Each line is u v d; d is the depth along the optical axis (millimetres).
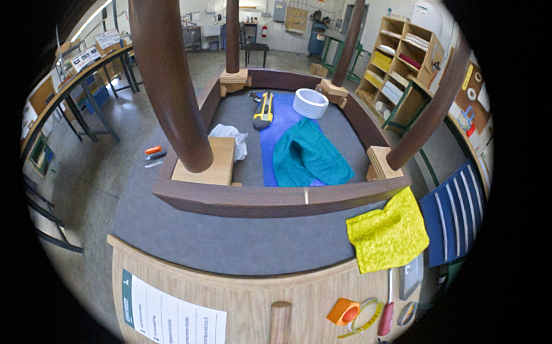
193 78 1831
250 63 2377
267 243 169
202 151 132
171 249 144
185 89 82
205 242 162
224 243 165
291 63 2643
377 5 844
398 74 981
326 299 103
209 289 117
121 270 86
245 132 310
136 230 146
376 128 252
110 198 587
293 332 62
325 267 138
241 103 387
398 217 157
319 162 237
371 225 174
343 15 2023
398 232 129
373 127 262
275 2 2412
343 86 386
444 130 511
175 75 69
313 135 311
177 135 101
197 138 117
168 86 70
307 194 144
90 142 883
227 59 320
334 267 128
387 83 1199
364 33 1635
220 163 163
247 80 406
